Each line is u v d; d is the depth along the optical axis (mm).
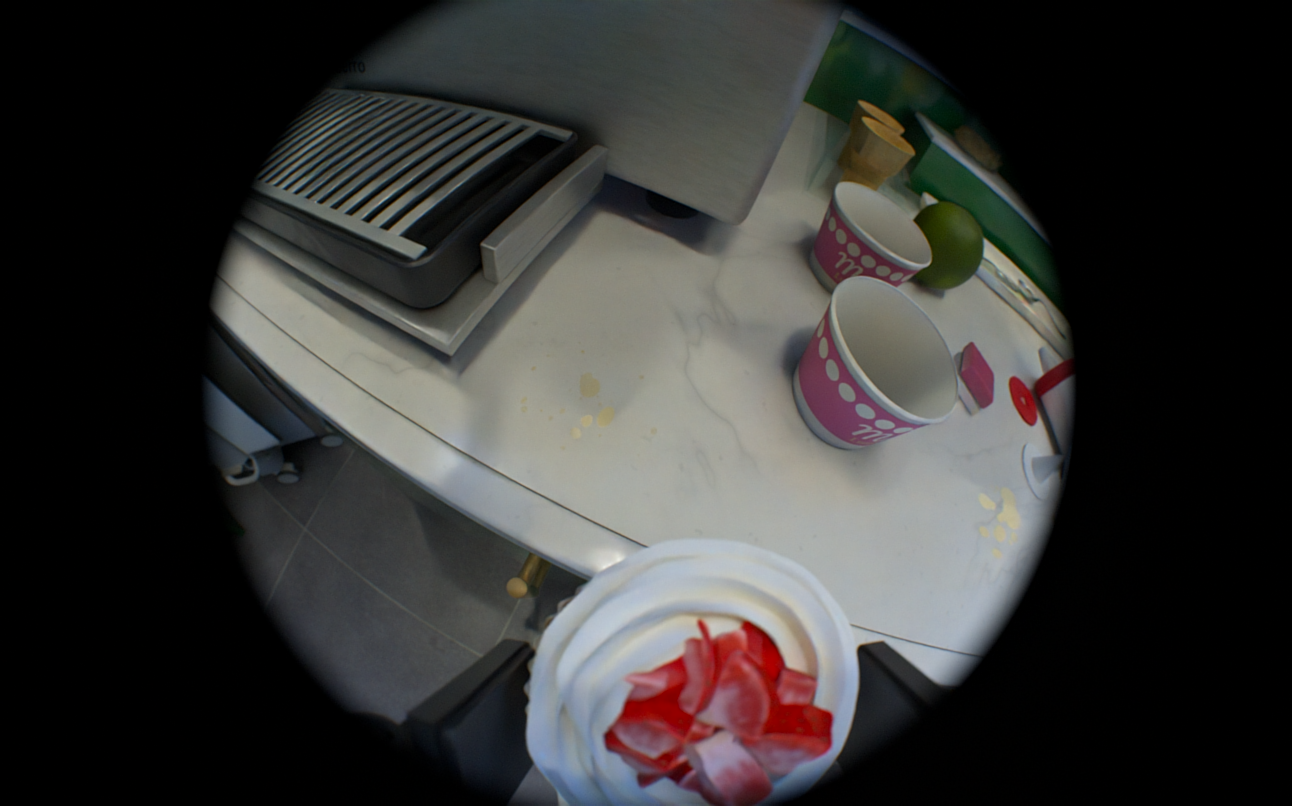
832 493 177
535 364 180
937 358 171
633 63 152
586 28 142
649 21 132
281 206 127
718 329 212
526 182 160
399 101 183
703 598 60
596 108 178
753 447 181
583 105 179
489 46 161
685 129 172
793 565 72
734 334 212
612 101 172
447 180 185
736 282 233
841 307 186
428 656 745
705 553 71
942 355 168
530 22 145
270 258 179
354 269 138
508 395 170
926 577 163
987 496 196
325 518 834
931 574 164
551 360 183
